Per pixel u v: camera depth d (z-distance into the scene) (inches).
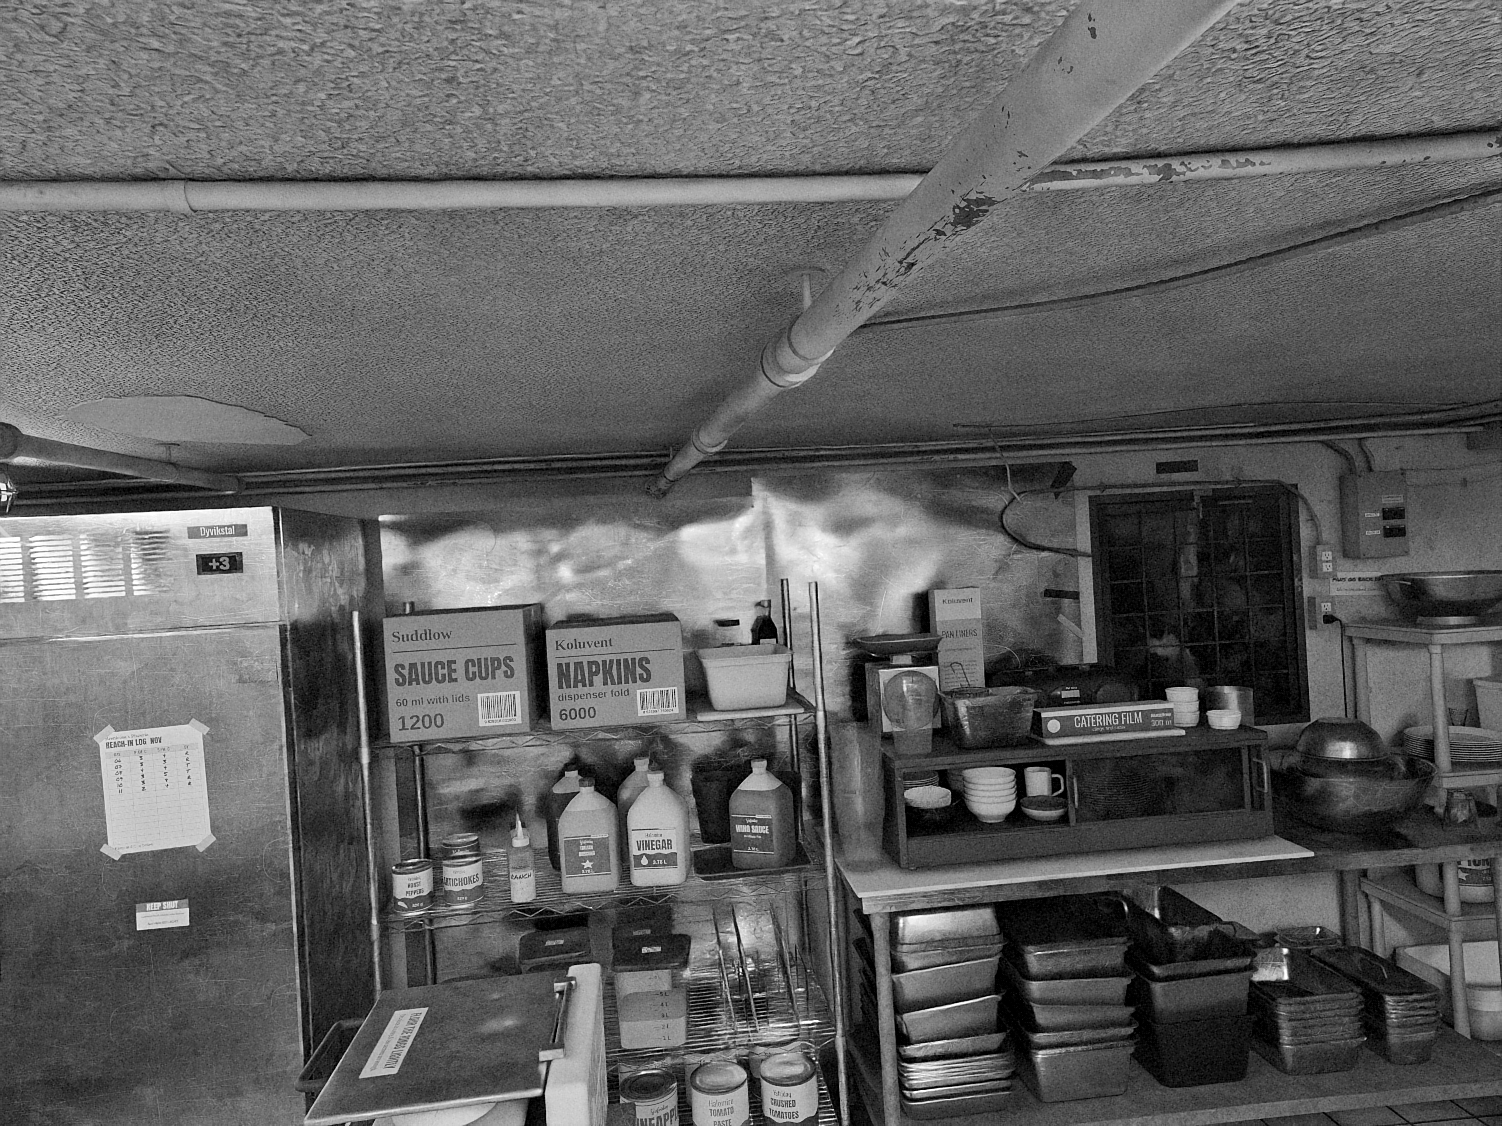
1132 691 118.91
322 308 45.32
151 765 90.51
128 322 46.13
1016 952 109.15
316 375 59.86
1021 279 47.38
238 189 30.30
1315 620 134.29
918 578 129.32
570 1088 51.43
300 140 28.16
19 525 89.41
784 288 46.27
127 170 29.68
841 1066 105.44
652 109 27.33
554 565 124.14
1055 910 121.88
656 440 101.06
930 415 94.60
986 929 105.74
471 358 57.43
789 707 105.98
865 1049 120.88
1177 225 40.73
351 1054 56.74
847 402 82.99
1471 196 38.84
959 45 24.95
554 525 124.09
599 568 124.69
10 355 51.35
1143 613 133.59
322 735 101.24
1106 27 17.97
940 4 23.04
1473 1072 110.46
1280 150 32.79
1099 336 62.18
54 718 89.62
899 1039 108.36
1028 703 106.97
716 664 104.61
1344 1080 109.68
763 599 124.04
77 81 24.53
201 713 90.95
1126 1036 107.56
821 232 38.55
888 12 23.22
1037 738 110.29
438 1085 52.64
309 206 30.78
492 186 31.14
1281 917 135.64
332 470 104.53
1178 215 39.45
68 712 89.74
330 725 103.88
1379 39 26.38
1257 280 50.78
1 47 22.96
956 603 121.85
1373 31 25.92
